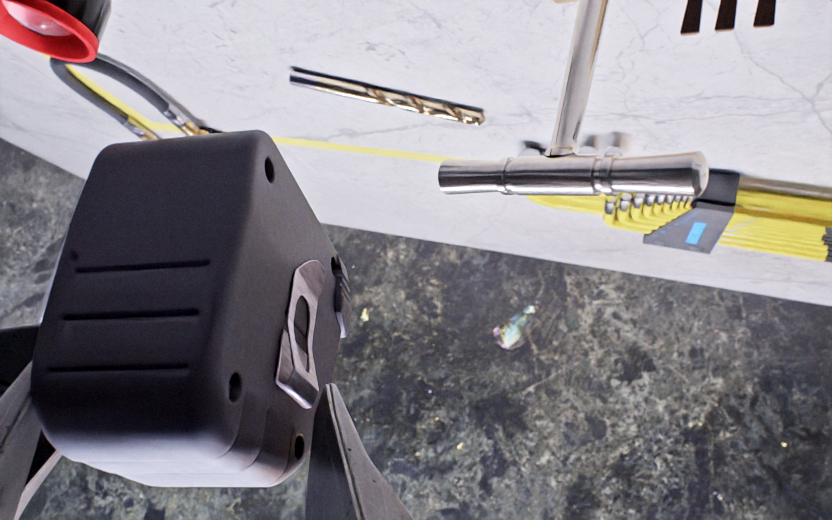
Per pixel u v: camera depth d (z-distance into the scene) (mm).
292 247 180
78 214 160
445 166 221
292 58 455
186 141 166
